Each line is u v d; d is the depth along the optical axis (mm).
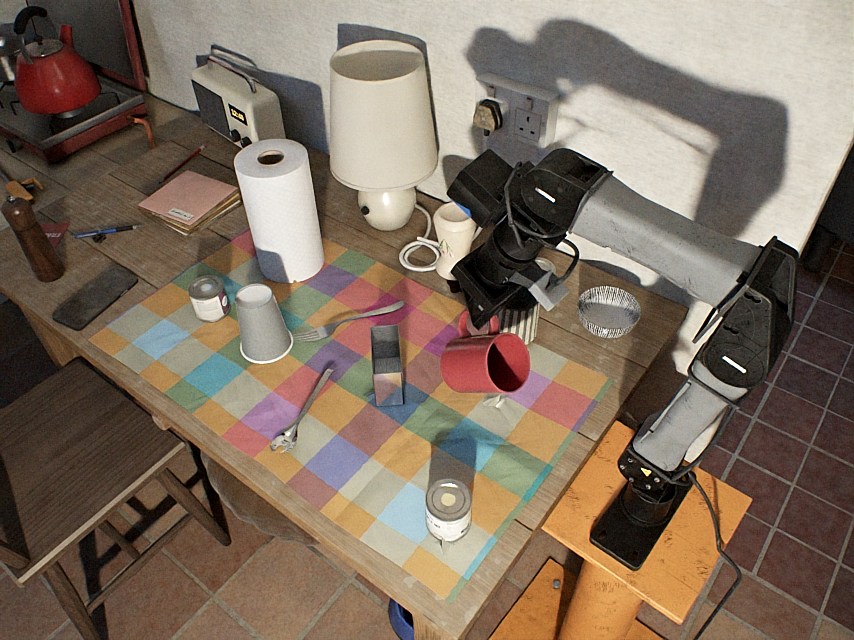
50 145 1640
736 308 620
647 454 837
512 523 909
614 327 1153
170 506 1786
